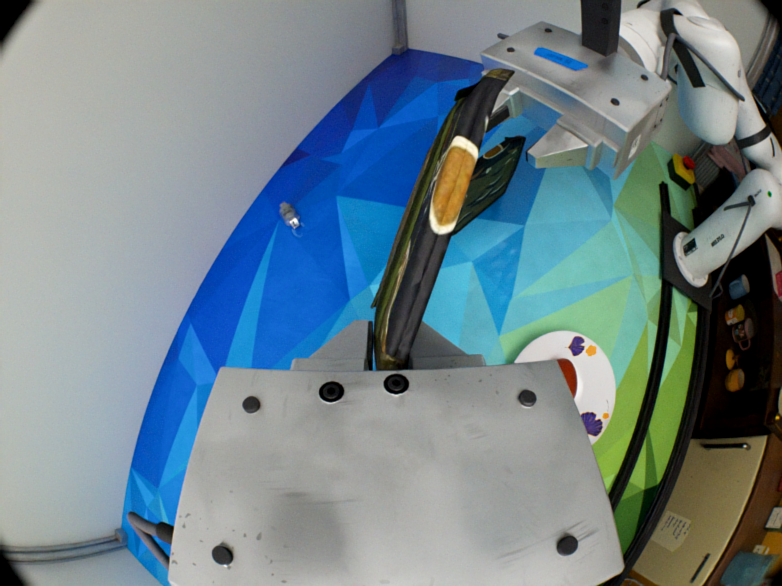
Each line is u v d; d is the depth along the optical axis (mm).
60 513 156
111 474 330
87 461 269
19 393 134
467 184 111
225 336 470
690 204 505
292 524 60
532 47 156
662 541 399
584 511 58
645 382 395
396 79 663
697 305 425
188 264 456
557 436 79
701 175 930
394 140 581
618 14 94
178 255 425
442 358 123
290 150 584
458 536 59
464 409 90
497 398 92
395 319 115
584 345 391
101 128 192
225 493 64
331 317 469
